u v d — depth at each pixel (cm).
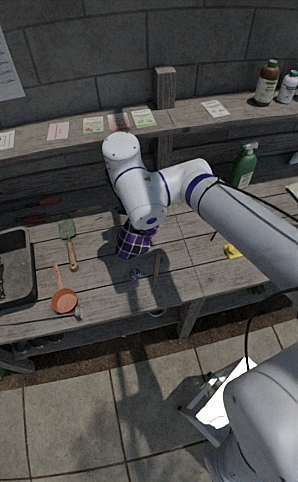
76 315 95.8
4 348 173.3
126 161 67.5
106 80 96.3
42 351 142.8
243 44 95.5
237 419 26.0
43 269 111.2
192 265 111.9
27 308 102.1
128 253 111.2
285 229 43.1
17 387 160.1
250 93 109.8
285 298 191.8
